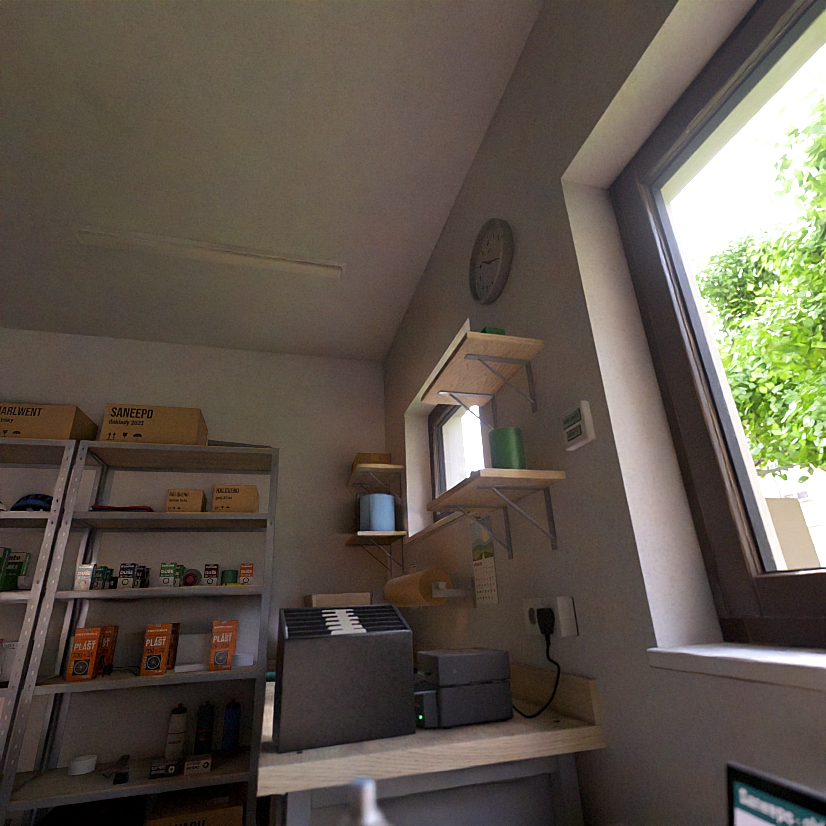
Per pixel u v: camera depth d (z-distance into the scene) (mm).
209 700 2407
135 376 2900
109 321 2786
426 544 2159
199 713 2265
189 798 2095
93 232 2095
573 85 1207
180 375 2975
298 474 2944
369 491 2908
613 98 1047
